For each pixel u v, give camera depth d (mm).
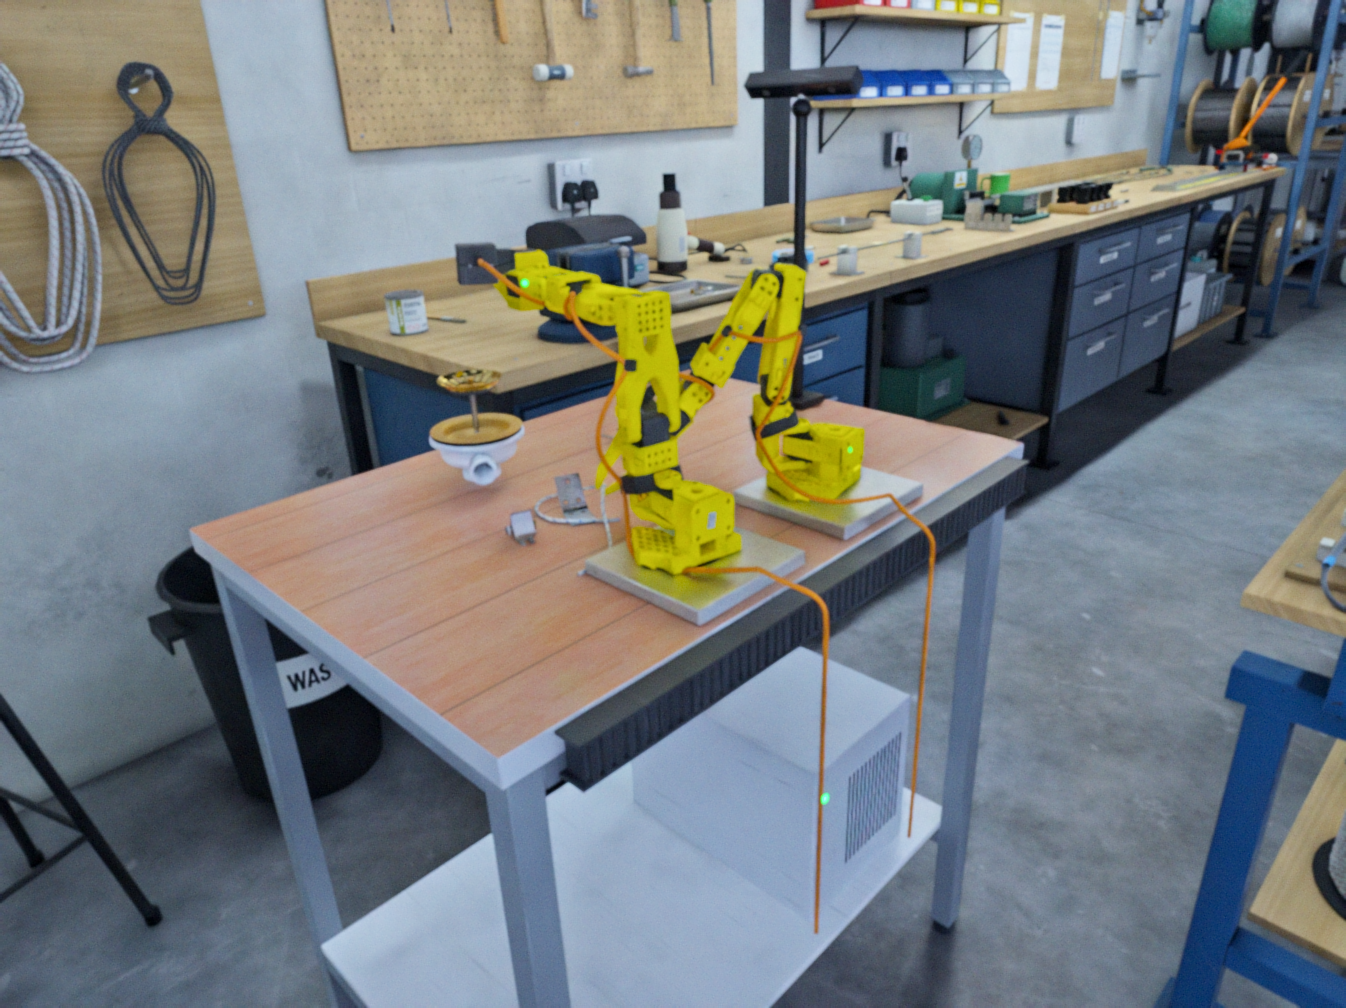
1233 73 5572
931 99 3242
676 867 1397
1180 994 1339
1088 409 4017
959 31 3608
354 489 1152
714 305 1981
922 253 2520
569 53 2358
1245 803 1183
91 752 1979
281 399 2077
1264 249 5029
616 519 1028
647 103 2579
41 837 1831
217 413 1985
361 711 1914
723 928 1290
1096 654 2277
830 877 1299
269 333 2020
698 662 769
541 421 1374
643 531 925
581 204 2474
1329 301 5782
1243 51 5974
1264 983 1239
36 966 1546
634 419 887
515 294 1005
